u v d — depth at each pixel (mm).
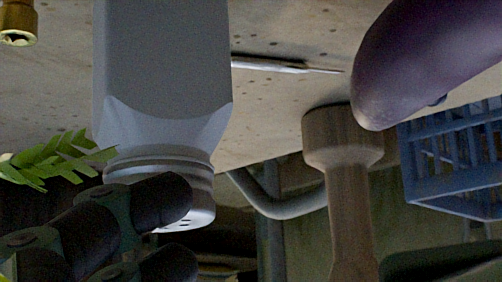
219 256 4800
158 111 237
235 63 342
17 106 397
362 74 287
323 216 3113
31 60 339
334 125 414
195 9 253
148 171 235
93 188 155
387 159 2919
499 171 1073
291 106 422
